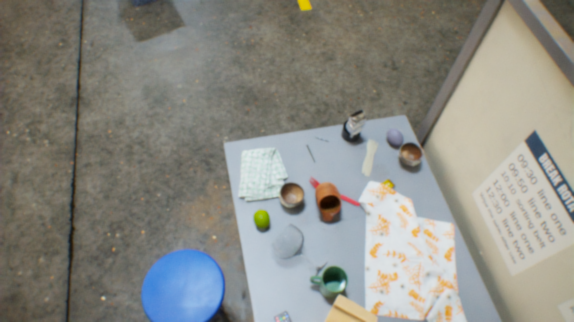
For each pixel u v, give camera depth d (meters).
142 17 3.075
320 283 1.306
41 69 2.770
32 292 2.015
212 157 2.458
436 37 3.082
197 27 3.041
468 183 1.506
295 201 1.498
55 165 2.389
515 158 1.244
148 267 2.100
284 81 2.795
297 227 1.459
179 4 3.167
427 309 1.303
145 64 2.829
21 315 1.958
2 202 2.256
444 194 1.685
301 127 2.599
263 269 1.376
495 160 1.337
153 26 3.029
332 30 3.079
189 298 1.579
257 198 1.500
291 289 1.345
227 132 2.557
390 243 1.427
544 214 1.166
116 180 2.353
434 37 3.081
